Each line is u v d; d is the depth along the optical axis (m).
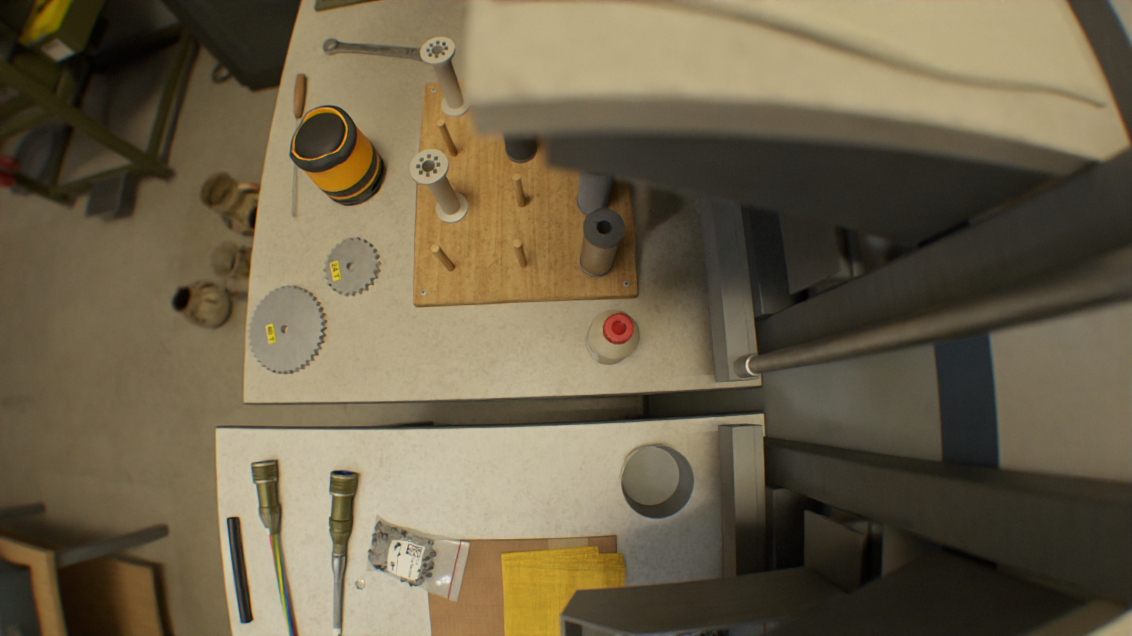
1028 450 0.189
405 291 0.572
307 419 1.435
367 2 0.635
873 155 0.135
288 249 0.579
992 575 0.157
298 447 0.546
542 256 0.560
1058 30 0.113
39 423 1.412
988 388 0.220
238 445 0.545
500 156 0.577
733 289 0.451
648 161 0.146
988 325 0.149
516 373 0.560
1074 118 0.113
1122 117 0.114
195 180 1.550
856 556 0.250
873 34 0.107
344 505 0.515
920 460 0.261
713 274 0.473
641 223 0.585
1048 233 0.138
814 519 0.306
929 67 0.108
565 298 0.557
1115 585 0.099
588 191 0.504
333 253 0.568
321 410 1.439
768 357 0.365
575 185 0.573
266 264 0.576
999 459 0.209
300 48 0.624
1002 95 0.113
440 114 0.586
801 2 0.108
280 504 0.536
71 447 1.403
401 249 0.579
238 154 1.562
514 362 0.562
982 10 0.113
